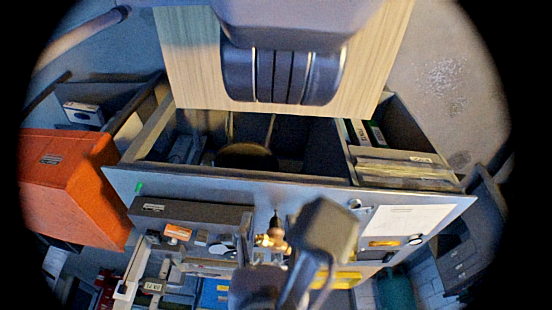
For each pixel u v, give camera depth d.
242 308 0.131
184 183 0.651
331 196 0.658
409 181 0.663
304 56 0.148
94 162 0.783
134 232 1.679
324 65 0.150
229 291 0.139
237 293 0.137
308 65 0.152
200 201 0.716
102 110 1.287
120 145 1.177
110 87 1.175
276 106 0.616
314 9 0.076
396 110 1.129
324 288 0.079
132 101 1.031
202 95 0.603
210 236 0.708
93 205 0.789
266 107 0.620
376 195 0.644
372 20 0.443
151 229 0.704
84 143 0.803
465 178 1.813
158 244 0.737
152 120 0.847
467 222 1.822
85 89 1.184
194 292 2.708
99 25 0.229
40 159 0.726
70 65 1.245
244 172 0.696
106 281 4.589
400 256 0.979
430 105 1.334
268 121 1.509
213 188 0.661
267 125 1.533
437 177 0.717
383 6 0.421
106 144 0.845
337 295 3.469
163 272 0.722
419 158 0.780
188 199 0.712
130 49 1.184
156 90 1.376
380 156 0.772
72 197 0.675
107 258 4.058
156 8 0.446
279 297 0.110
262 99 0.184
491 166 1.683
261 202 0.701
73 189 0.683
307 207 0.101
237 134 1.606
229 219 0.660
